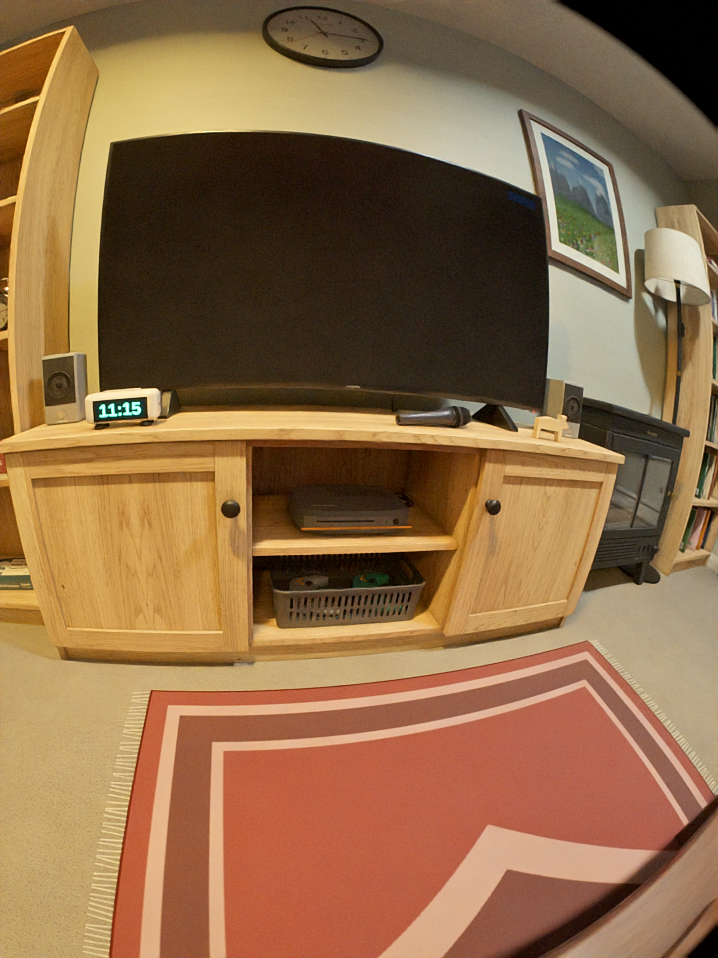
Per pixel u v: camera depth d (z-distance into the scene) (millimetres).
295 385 829
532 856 380
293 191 647
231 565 769
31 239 634
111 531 732
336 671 880
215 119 714
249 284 735
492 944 252
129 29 442
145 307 736
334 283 742
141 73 584
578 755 547
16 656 853
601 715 624
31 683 776
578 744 572
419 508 1020
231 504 687
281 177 631
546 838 403
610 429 850
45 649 895
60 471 669
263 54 583
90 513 714
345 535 853
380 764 626
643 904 55
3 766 550
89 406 652
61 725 680
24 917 283
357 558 1109
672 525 1144
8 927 254
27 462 655
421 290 752
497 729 664
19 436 673
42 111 428
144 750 648
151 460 677
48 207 657
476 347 808
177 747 663
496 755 603
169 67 585
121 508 715
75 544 737
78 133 637
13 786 515
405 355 813
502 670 829
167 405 784
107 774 589
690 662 677
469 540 793
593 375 1091
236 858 457
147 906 359
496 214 661
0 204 533
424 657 910
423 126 726
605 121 529
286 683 845
